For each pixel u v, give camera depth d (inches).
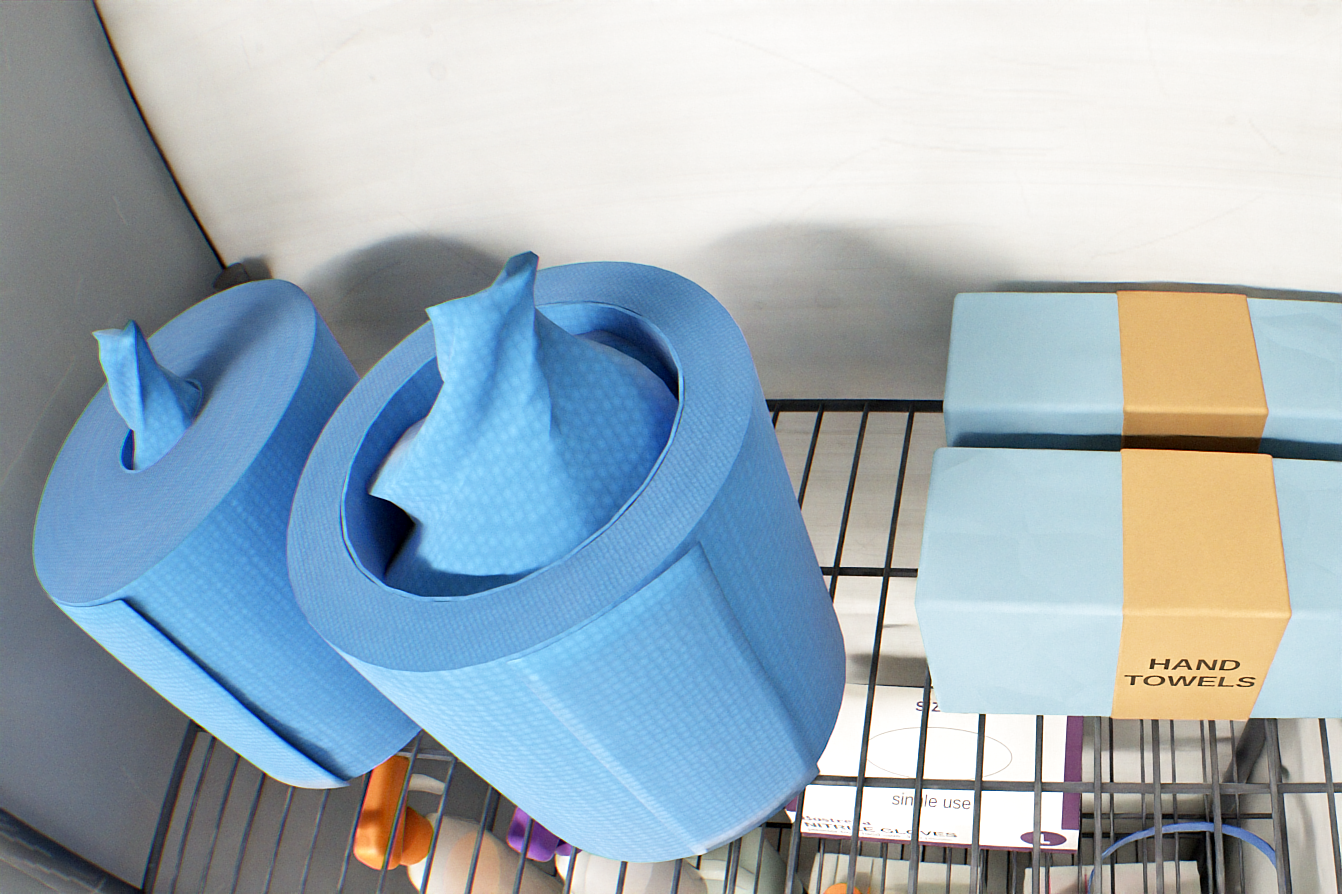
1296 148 17.73
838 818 29.60
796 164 17.52
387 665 9.59
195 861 16.43
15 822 9.73
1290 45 15.77
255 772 19.19
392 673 9.65
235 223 15.83
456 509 10.84
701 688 12.69
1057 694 17.43
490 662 9.80
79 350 12.10
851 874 16.33
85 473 10.52
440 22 13.33
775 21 14.78
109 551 9.82
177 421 10.97
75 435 10.95
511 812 33.64
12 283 9.55
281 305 12.77
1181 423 17.63
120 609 9.66
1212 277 20.59
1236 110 16.99
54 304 11.02
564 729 11.47
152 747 15.24
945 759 30.72
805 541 15.30
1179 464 16.63
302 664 13.29
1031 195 18.59
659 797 13.87
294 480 11.97
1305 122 17.20
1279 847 17.30
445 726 10.98
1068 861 57.12
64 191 10.48
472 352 10.00
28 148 8.93
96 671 13.40
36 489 11.27
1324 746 18.44
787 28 14.94
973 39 15.51
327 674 13.90
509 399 10.72
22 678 10.97
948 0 14.80
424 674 9.65
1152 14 15.23
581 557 10.63
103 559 9.74
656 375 12.47
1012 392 17.26
